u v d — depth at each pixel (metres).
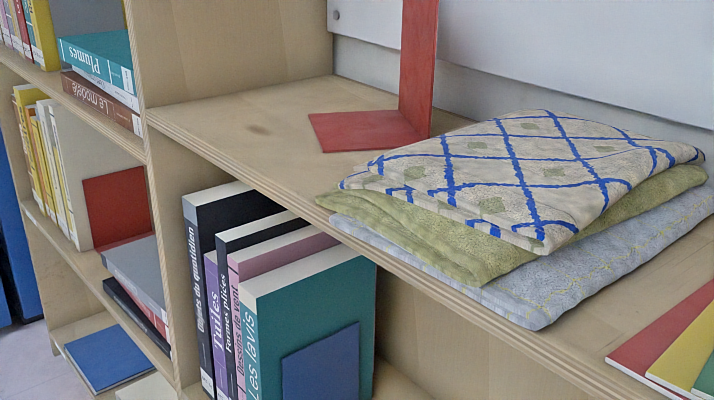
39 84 1.099
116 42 0.975
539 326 0.385
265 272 0.777
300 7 0.862
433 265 0.441
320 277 0.782
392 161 0.517
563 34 0.621
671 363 0.355
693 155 0.537
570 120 0.600
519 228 0.421
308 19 0.876
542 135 0.565
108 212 1.300
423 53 0.657
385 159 0.523
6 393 1.568
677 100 0.555
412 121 0.714
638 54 0.570
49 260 1.592
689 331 0.381
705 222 0.524
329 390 0.856
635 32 0.567
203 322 0.872
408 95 0.723
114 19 1.179
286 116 0.753
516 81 0.706
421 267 0.451
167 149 0.806
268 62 0.858
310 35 0.887
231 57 0.821
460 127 0.726
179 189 0.836
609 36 0.586
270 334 0.760
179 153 0.819
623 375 0.357
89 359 1.528
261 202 0.853
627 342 0.377
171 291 0.881
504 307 0.405
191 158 0.832
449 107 0.791
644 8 0.556
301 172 0.605
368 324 0.872
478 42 0.701
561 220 0.421
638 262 0.454
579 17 0.604
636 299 0.424
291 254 0.795
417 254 0.452
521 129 0.578
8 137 1.441
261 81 0.861
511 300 0.404
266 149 0.657
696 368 0.352
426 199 0.473
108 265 1.125
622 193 0.459
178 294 0.889
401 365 0.982
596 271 0.428
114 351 1.555
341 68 0.933
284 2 0.844
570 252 0.445
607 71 0.596
